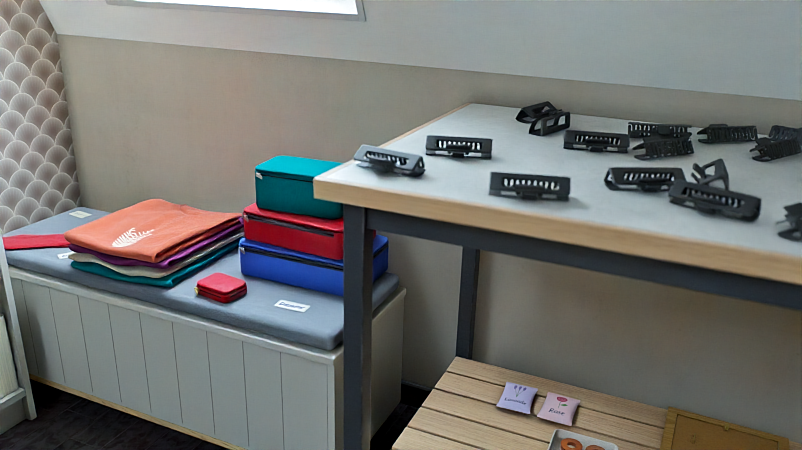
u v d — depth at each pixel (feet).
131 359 5.645
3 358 5.765
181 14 5.984
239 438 5.413
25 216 6.852
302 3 5.524
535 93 5.075
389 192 3.148
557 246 3.037
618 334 5.412
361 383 3.719
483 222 3.002
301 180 5.111
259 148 6.257
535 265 5.513
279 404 5.110
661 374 5.372
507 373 5.515
